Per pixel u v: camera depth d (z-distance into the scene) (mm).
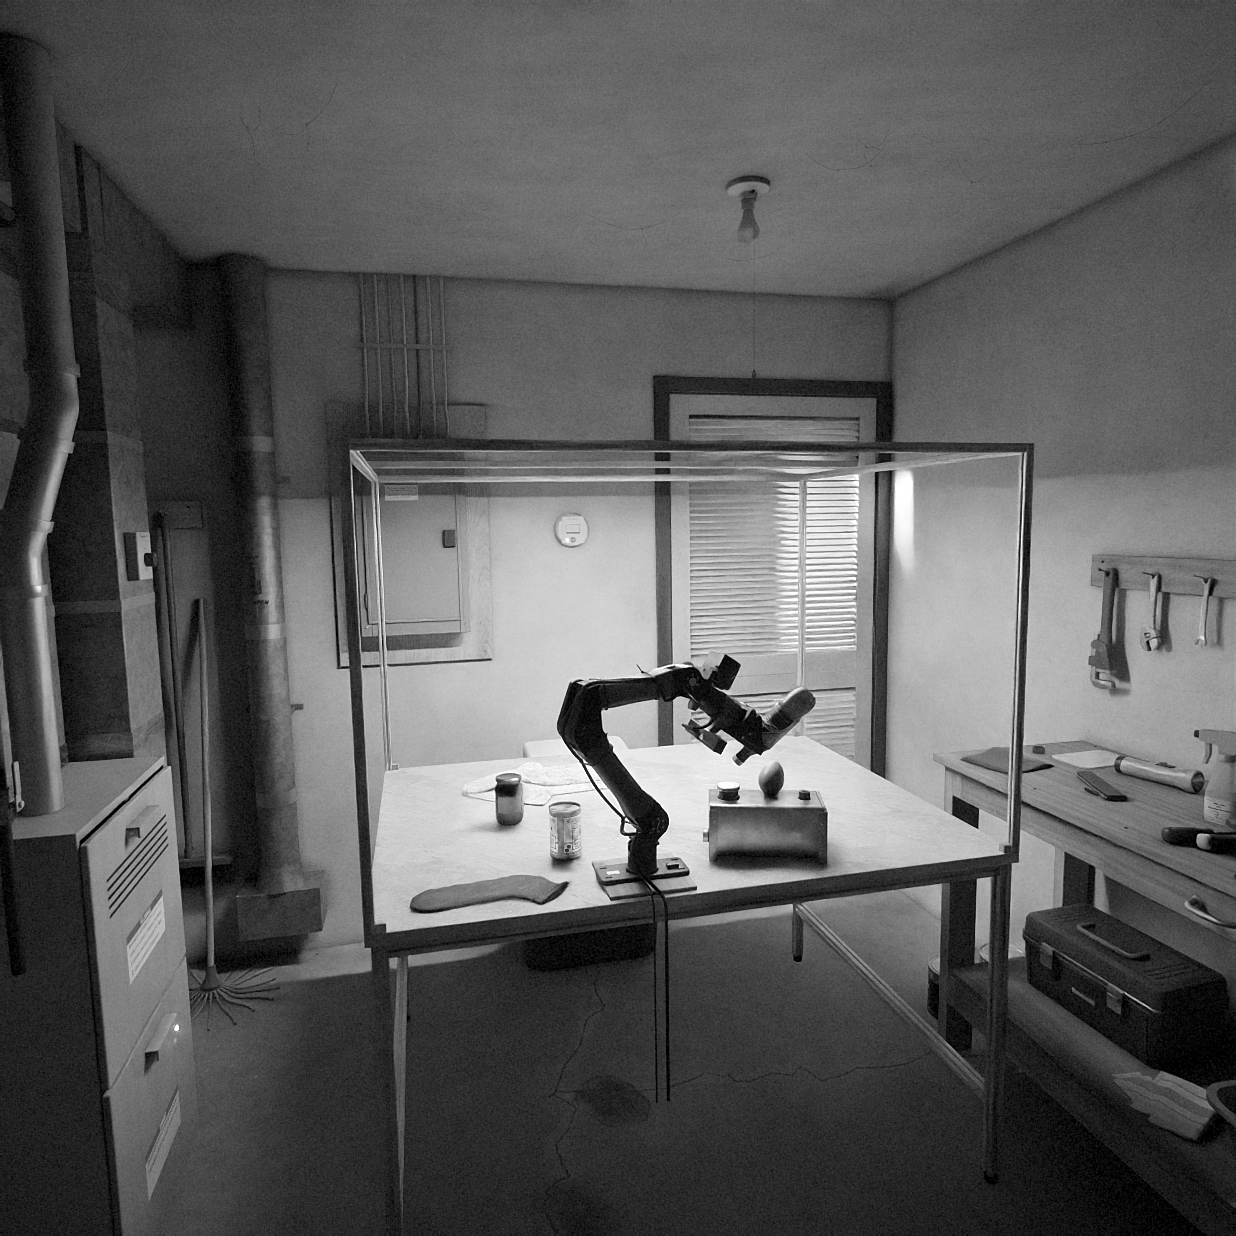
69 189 1795
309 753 2982
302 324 2832
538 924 1584
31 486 1539
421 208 2289
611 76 1630
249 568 2740
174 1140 1917
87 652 1990
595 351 3073
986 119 1832
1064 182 2186
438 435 2955
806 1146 2050
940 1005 2405
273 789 2823
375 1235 1814
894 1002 2286
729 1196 1902
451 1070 2359
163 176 2054
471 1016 2618
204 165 1996
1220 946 2050
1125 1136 1769
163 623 2826
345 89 1661
